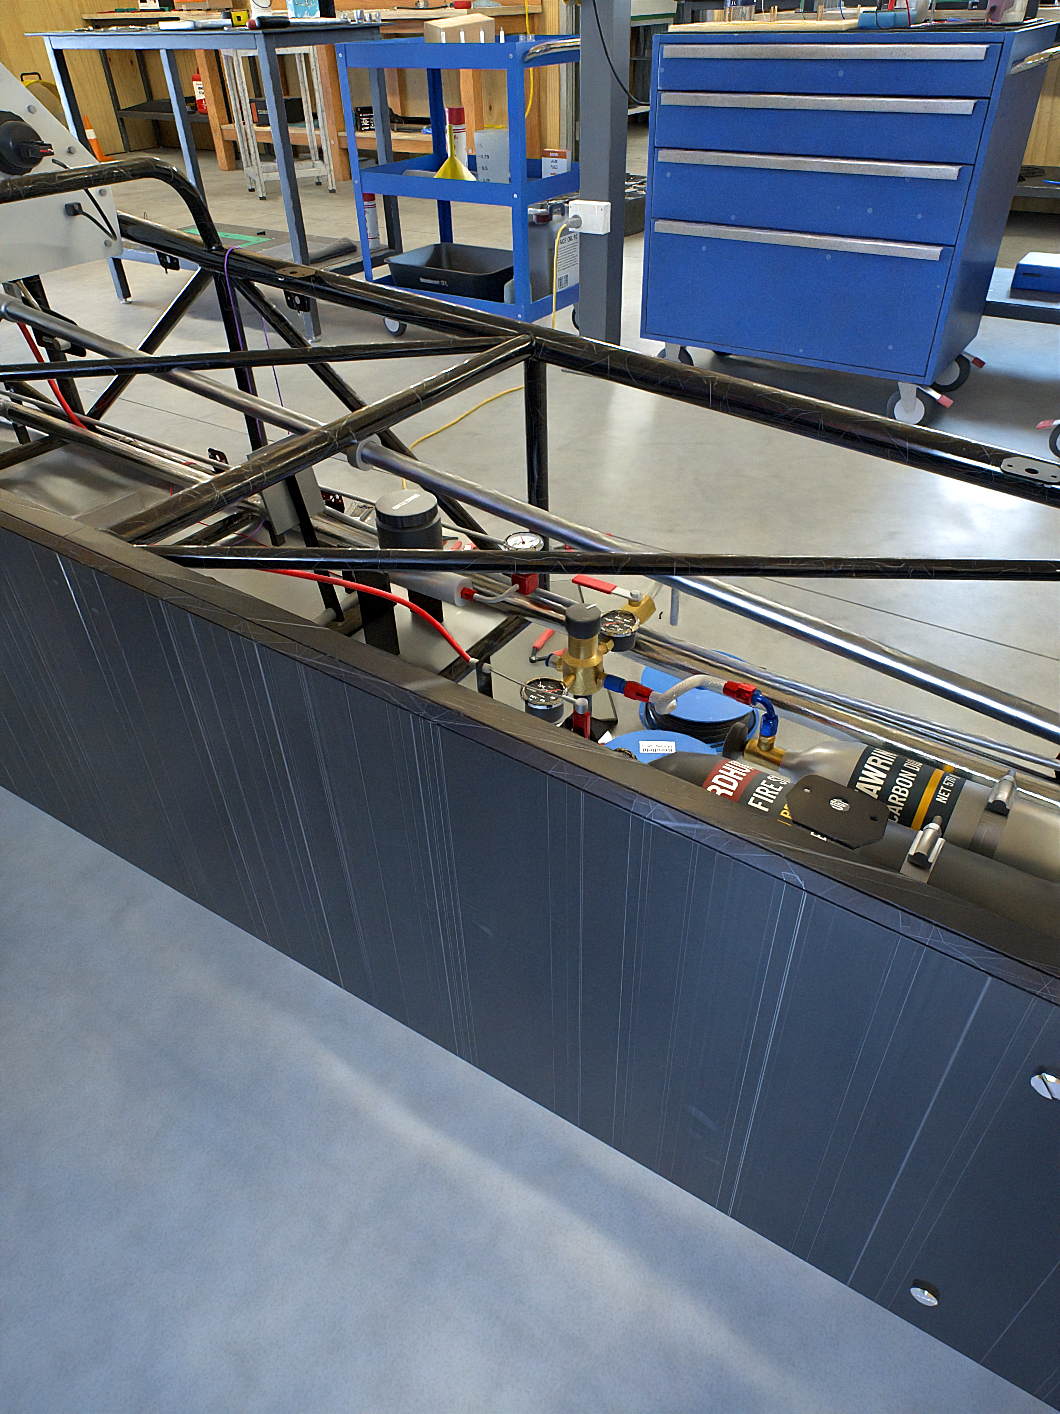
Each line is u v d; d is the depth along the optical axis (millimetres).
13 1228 922
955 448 772
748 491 2215
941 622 1743
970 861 669
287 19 2743
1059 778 900
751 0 2389
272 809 642
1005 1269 477
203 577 575
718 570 634
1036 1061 388
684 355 2712
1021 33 1928
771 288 2425
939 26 1997
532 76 5522
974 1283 498
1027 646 1673
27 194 991
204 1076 1047
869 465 2315
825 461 2341
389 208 3358
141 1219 926
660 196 2461
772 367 2924
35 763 851
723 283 2489
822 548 1982
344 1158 969
